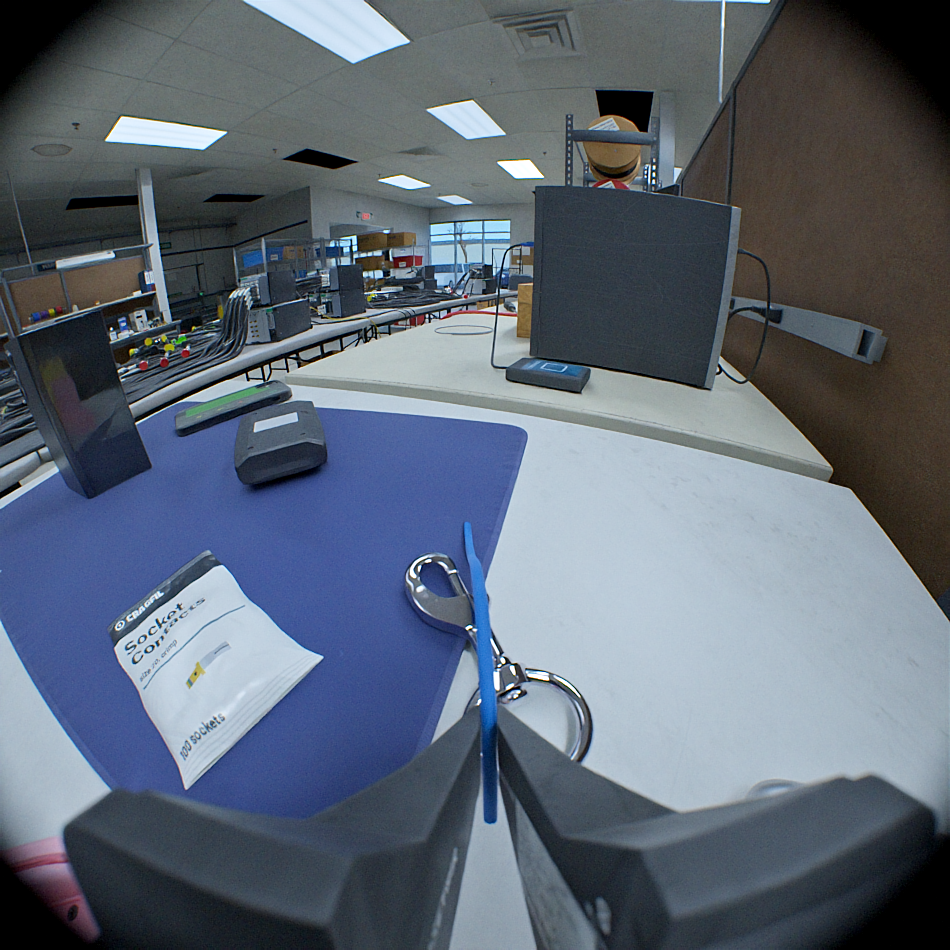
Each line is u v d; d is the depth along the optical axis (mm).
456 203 8068
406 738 105
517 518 218
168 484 242
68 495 222
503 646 143
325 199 5487
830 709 89
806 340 428
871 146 192
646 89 1865
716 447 327
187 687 100
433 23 1301
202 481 246
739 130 599
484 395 413
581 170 4633
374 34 1355
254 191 4595
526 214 7962
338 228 10033
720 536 195
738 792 75
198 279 5831
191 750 81
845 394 321
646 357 483
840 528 189
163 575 159
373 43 1454
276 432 248
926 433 180
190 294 5818
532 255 8513
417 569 165
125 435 235
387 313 2210
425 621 151
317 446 241
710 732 97
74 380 183
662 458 282
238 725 96
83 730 77
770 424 365
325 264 4796
